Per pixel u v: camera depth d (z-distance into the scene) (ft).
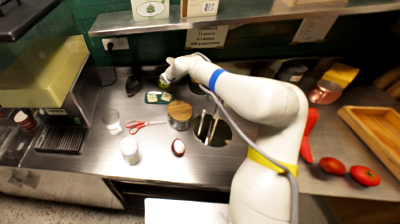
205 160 2.199
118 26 2.319
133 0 2.130
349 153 2.002
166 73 2.598
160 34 2.980
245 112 1.052
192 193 3.185
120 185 3.312
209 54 3.123
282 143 1.026
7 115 2.994
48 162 2.527
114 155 2.444
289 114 0.959
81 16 2.941
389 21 2.387
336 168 1.763
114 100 3.251
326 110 2.435
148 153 2.386
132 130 2.701
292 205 0.898
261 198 0.950
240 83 1.123
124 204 3.763
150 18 2.270
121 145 2.147
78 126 2.766
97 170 2.325
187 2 2.056
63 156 2.560
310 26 2.557
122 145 2.136
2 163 2.637
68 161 2.488
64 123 2.808
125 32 2.263
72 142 2.562
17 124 3.143
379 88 2.582
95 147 2.585
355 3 1.780
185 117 2.370
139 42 3.143
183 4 2.081
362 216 2.083
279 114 0.951
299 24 2.569
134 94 3.284
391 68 2.439
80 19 2.988
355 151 2.008
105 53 3.418
